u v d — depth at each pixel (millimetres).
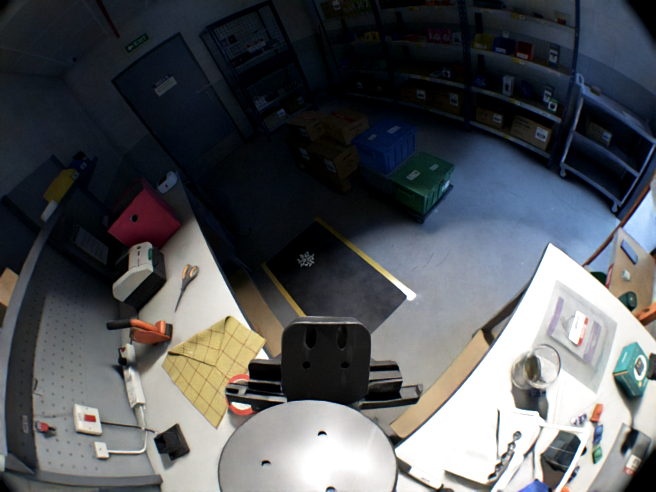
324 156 1859
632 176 676
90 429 311
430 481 261
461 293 1271
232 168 3138
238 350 585
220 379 548
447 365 1075
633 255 397
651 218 624
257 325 1411
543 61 930
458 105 1934
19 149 504
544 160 1508
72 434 252
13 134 447
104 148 1843
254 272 1915
